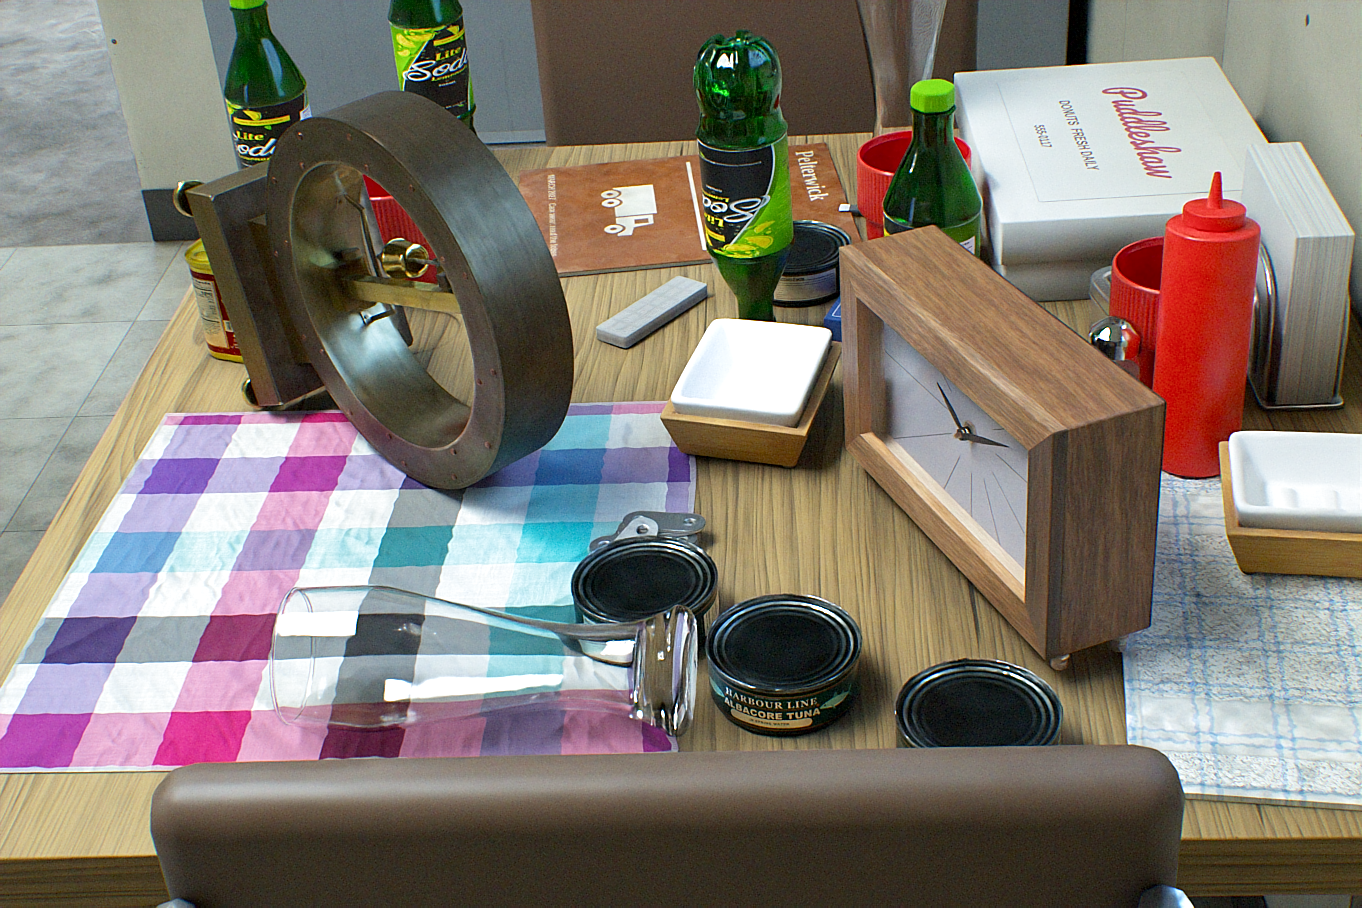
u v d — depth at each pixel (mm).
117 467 1275
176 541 1191
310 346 1264
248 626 1110
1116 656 1034
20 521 2591
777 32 1739
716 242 1302
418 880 757
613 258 1487
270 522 1202
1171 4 2026
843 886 748
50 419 2827
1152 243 1244
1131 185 1384
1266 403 1239
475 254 1070
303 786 751
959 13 1721
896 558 1125
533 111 2694
